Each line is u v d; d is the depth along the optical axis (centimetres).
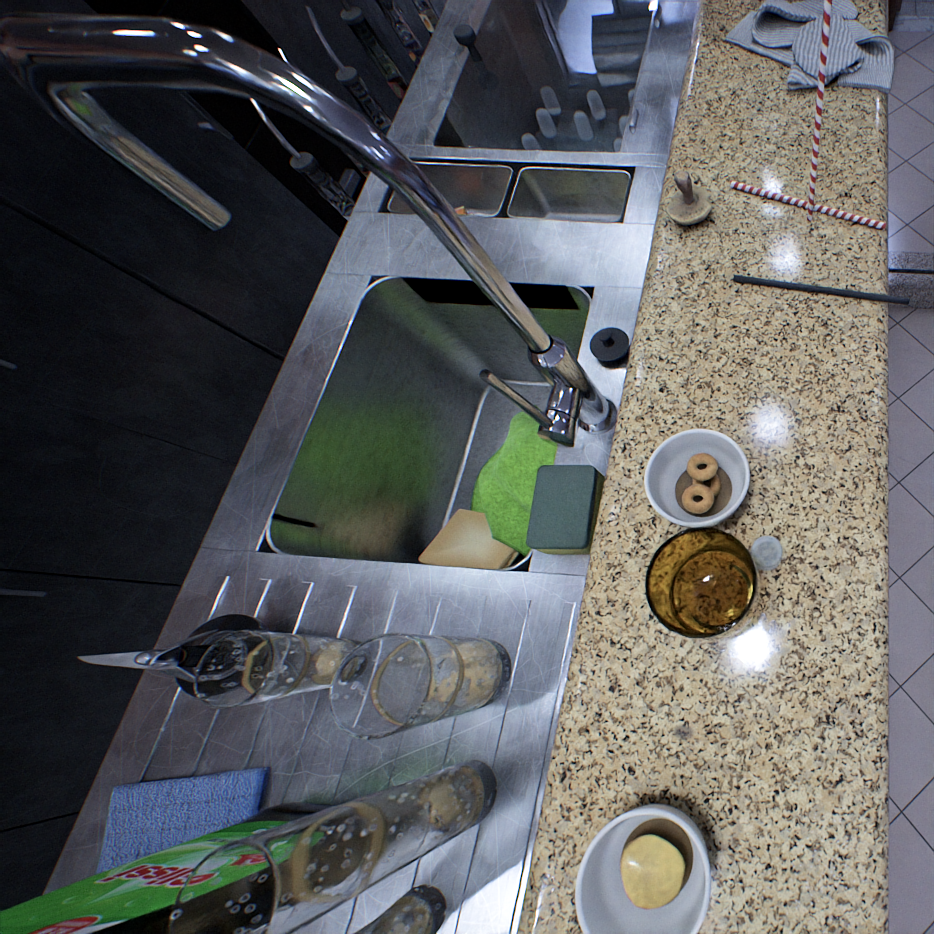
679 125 45.5
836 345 37.5
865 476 34.0
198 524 105.6
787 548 32.5
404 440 53.8
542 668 36.2
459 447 62.9
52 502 84.2
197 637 32.7
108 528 91.5
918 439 156.7
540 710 35.2
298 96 17.1
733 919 26.1
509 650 36.4
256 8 109.3
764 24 48.2
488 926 31.2
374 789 33.8
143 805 33.0
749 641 30.7
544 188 55.3
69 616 87.2
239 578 38.7
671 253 40.6
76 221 83.5
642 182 51.4
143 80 16.8
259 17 110.0
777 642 30.6
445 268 48.2
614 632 31.0
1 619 79.6
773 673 30.0
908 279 159.3
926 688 133.1
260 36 112.0
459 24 60.3
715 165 43.7
